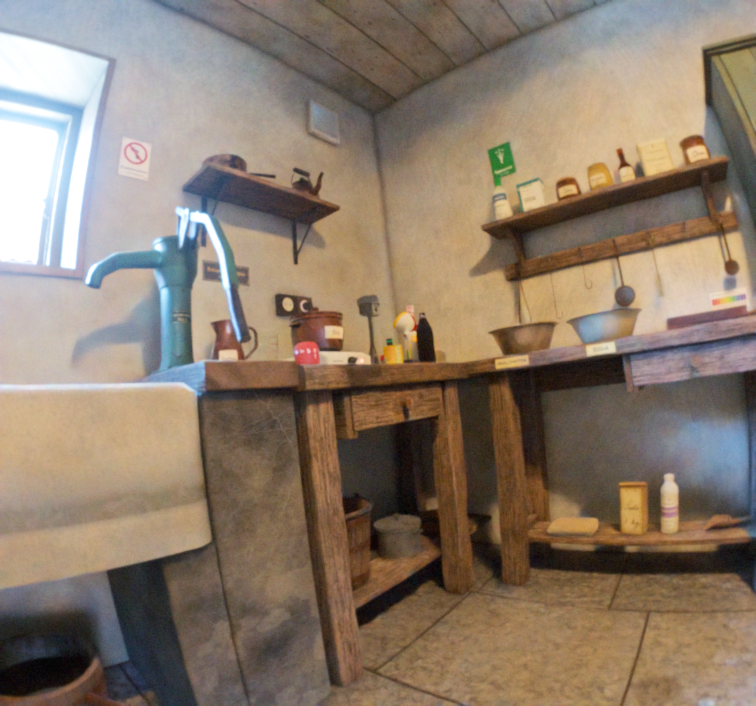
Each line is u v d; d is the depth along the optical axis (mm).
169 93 1347
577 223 1619
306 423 968
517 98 1779
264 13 1501
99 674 594
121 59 1187
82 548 529
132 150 1222
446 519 1418
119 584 882
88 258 1092
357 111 2264
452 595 1370
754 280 1161
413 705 794
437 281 2070
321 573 931
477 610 1232
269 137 1721
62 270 1016
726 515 1070
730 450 1203
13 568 435
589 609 1088
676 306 1362
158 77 1310
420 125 2150
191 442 719
